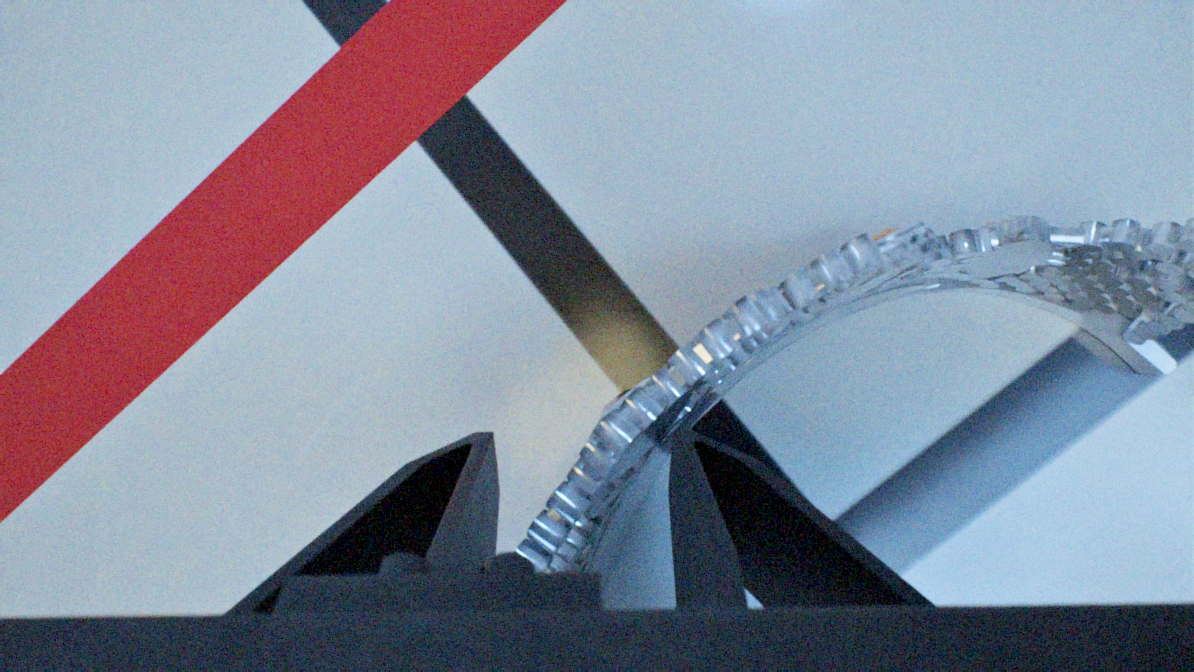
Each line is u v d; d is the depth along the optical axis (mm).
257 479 194
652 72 179
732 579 74
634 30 180
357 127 194
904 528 161
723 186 174
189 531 197
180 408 200
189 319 201
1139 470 153
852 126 168
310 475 191
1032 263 132
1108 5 159
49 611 205
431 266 187
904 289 146
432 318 187
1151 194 155
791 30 172
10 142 217
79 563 204
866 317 165
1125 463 153
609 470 87
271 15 201
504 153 185
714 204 174
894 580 85
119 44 211
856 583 90
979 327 161
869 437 164
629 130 179
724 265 172
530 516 178
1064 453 156
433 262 187
